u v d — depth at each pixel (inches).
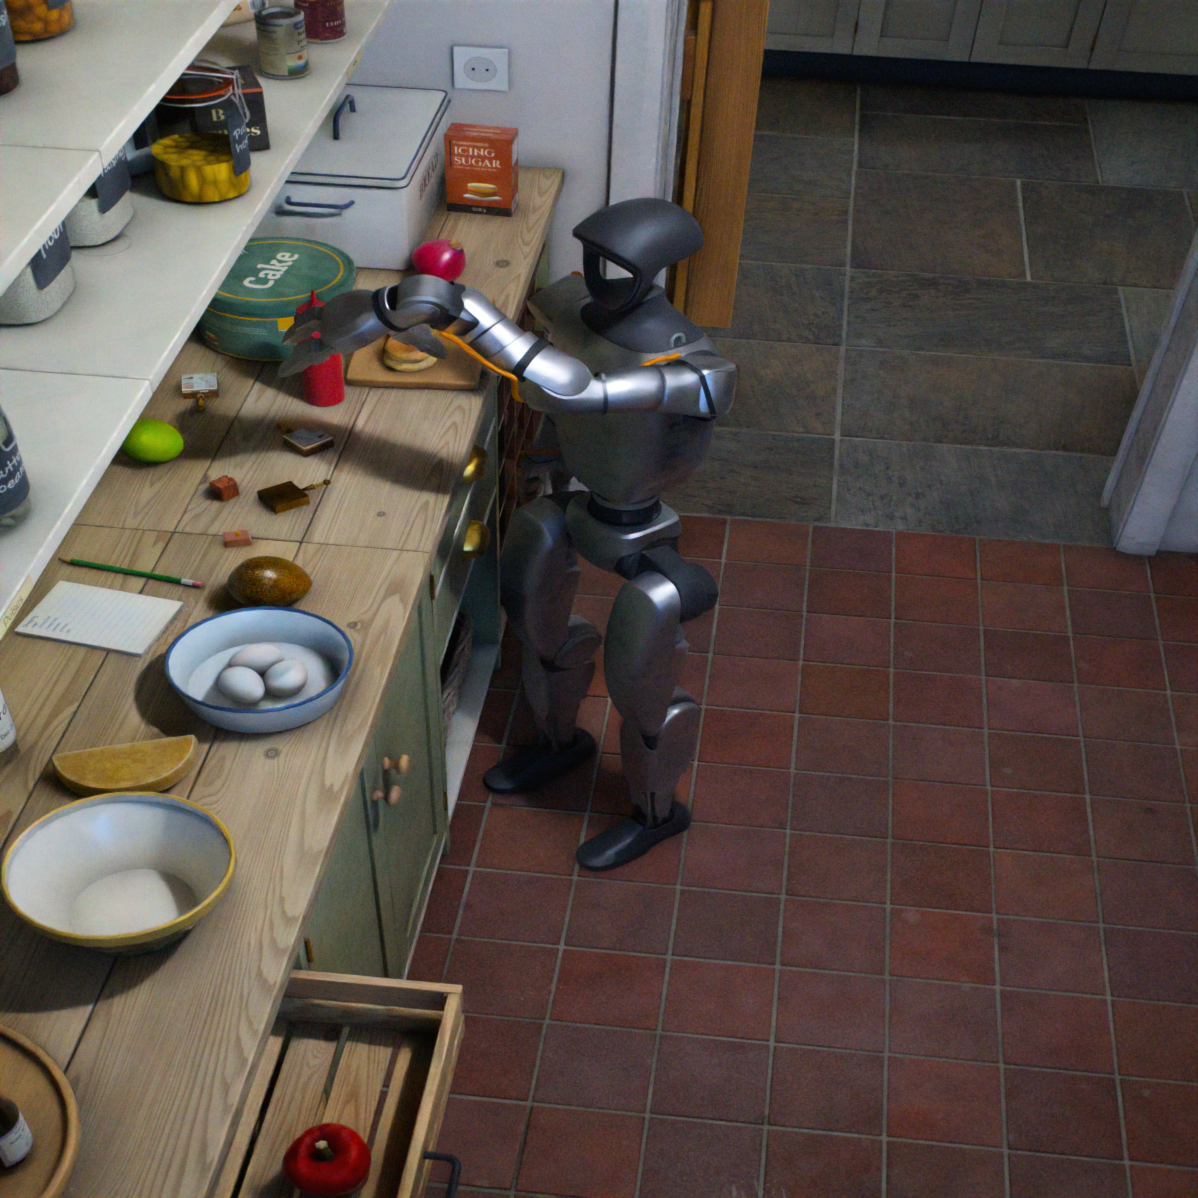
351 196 101.65
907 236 178.71
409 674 90.42
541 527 98.47
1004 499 143.64
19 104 60.28
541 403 79.14
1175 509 135.17
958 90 207.35
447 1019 70.62
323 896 76.26
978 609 132.62
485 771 118.18
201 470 89.20
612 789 117.12
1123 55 200.18
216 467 89.43
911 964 106.23
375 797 83.26
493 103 113.58
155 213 75.63
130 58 63.53
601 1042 101.35
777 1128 97.29
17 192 55.21
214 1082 60.96
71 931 65.18
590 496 96.32
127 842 67.53
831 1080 99.67
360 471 89.42
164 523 85.70
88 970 64.59
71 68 62.73
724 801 116.48
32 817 70.44
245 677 74.70
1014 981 105.39
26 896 64.04
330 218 103.03
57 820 66.14
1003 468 147.07
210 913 66.80
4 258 51.92
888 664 127.49
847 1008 103.59
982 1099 98.90
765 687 125.28
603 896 109.89
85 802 66.33
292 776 72.52
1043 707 124.27
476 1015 102.79
